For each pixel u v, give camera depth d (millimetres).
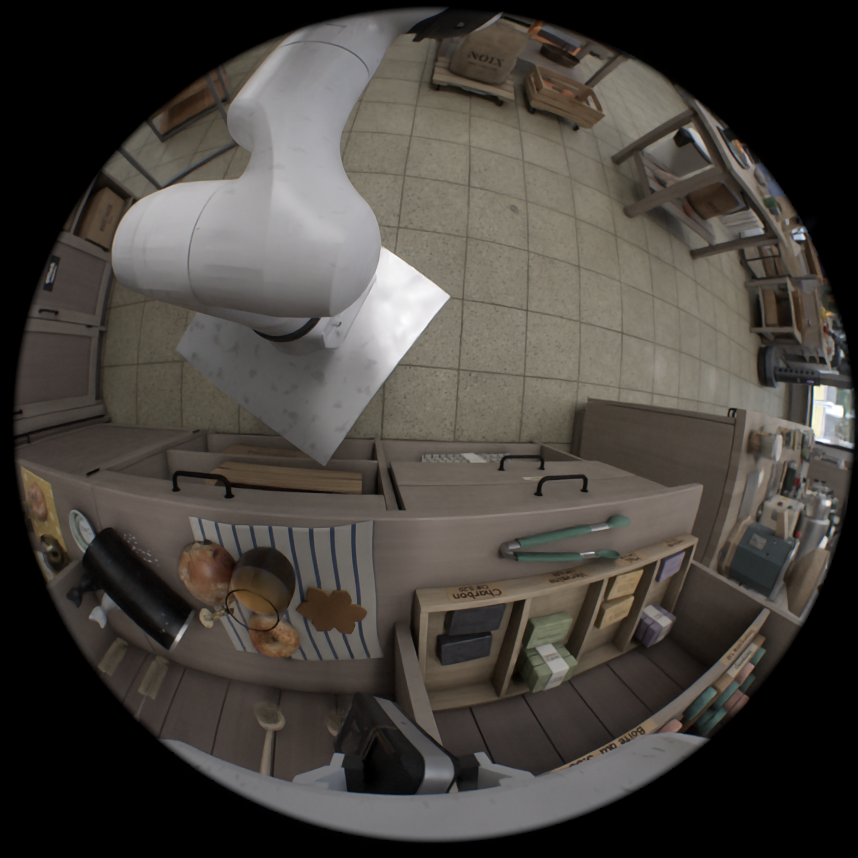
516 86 1100
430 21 87
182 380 1044
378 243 197
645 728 166
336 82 120
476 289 1260
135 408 992
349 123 997
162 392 1025
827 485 878
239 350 490
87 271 596
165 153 744
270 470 755
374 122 1022
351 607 394
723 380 1754
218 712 278
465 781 67
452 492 599
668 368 1564
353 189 175
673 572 519
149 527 321
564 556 446
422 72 981
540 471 785
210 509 344
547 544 458
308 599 379
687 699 181
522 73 1080
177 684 292
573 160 1258
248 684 382
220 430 1115
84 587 232
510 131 1161
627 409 1070
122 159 611
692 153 902
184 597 345
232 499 447
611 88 1213
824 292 1235
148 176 645
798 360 1840
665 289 1496
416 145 1093
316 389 532
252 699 347
